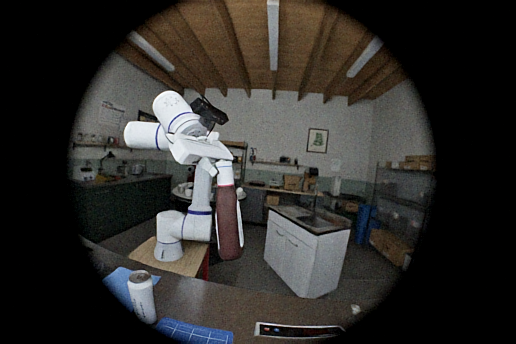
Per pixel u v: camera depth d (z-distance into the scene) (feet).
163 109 1.421
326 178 12.617
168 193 11.900
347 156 12.318
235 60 7.952
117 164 9.238
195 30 6.741
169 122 1.384
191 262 3.223
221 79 11.519
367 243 8.731
